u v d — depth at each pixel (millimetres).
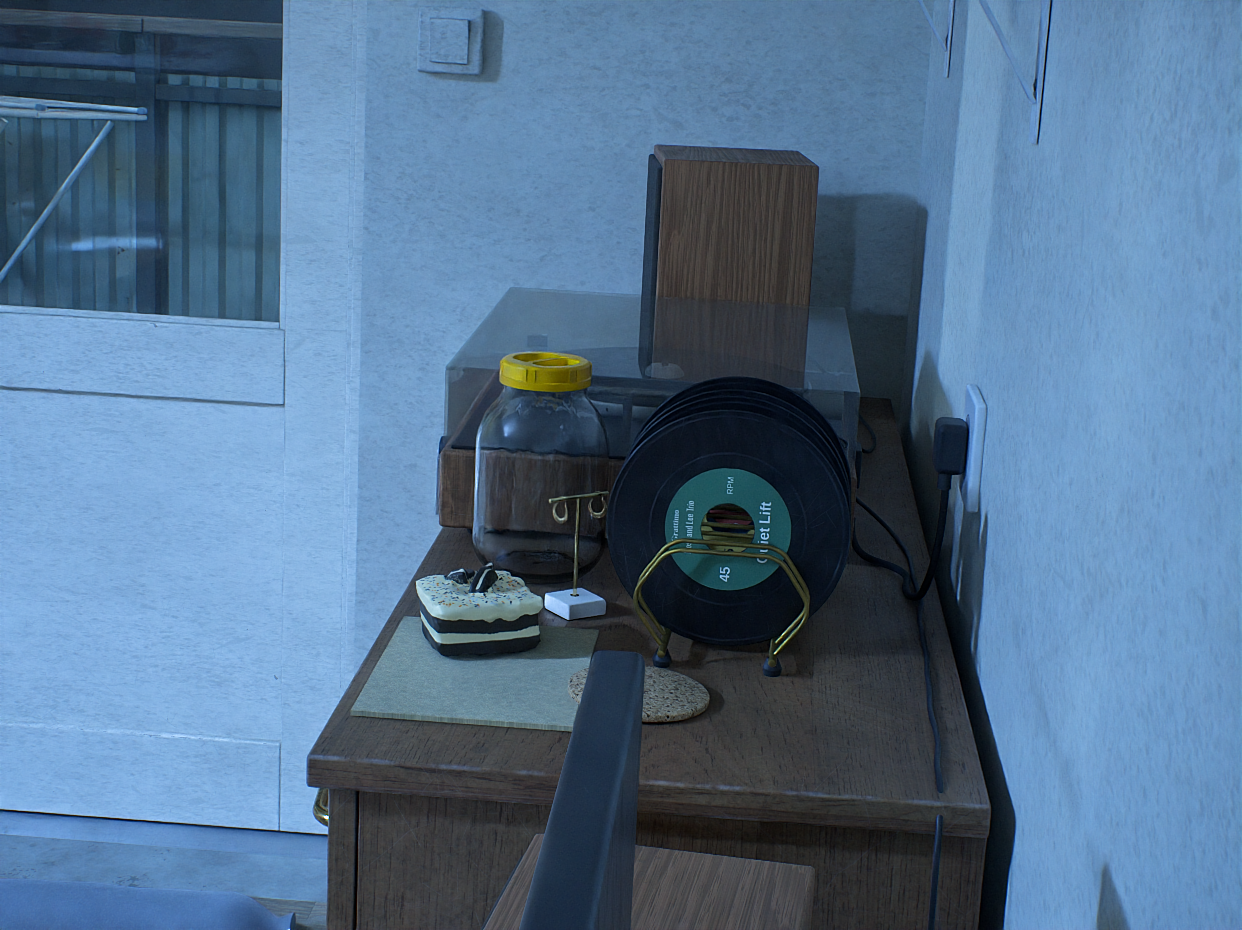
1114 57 1093
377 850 1313
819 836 1289
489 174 2462
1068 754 1094
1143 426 945
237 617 2867
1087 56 1187
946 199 2049
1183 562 840
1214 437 799
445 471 1746
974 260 1742
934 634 1584
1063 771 1106
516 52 2427
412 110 2451
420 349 2518
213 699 2898
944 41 2199
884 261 2452
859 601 1655
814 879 1192
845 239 2450
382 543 2579
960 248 1871
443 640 1452
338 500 2804
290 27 2662
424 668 1441
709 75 2417
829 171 2433
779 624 1509
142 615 2876
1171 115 927
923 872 1289
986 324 1619
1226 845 738
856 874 1293
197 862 2840
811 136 2425
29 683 2912
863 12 2388
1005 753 1343
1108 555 1013
